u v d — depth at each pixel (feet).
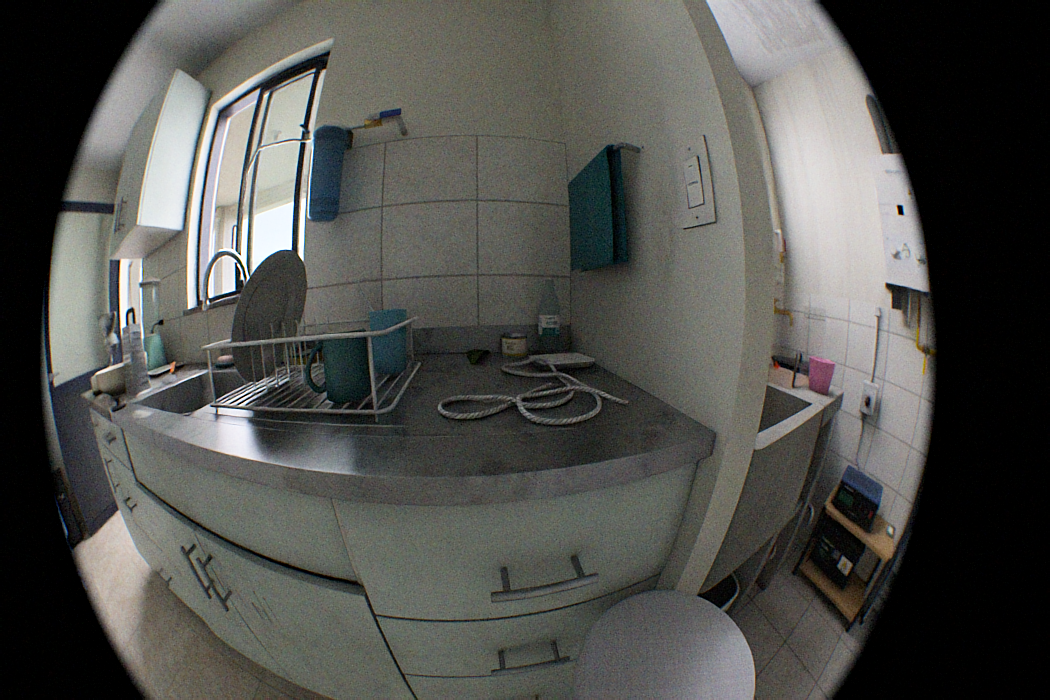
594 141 1.814
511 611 1.020
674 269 1.159
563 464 0.842
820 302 2.072
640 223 1.413
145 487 0.862
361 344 1.274
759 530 1.052
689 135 0.839
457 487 0.802
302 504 0.915
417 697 1.199
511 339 2.378
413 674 1.125
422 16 1.954
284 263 1.425
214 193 2.424
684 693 0.416
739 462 0.860
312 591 0.934
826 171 1.231
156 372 1.576
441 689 1.173
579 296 2.483
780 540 1.742
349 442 0.961
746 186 0.645
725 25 1.332
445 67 2.160
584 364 2.011
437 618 0.998
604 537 0.981
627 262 1.618
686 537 0.987
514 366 2.128
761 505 0.986
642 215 1.379
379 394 1.495
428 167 2.364
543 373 1.918
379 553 0.904
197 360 2.375
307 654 1.064
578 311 2.526
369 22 1.881
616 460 0.838
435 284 2.573
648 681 0.537
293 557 0.964
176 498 0.856
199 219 2.214
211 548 0.866
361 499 0.786
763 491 0.959
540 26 2.095
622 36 1.037
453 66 2.166
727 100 0.571
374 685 1.149
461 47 2.115
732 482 0.877
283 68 1.951
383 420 1.174
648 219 1.326
